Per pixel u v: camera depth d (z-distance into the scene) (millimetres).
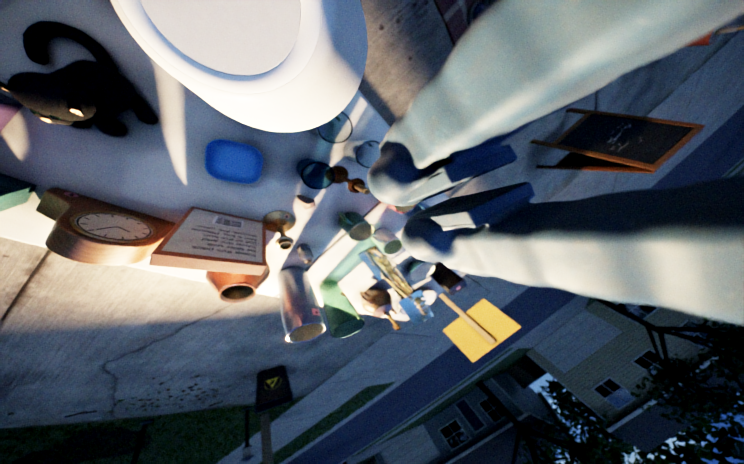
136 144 370
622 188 3561
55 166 340
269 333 1928
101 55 283
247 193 498
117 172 380
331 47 141
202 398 2111
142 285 1205
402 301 567
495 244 68
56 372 1283
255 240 448
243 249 399
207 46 127
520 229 61
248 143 441
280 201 542
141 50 309
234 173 456
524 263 63
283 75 142
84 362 1327
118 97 294
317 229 638
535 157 2021
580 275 51
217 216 471
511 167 1958
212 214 470
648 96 2243
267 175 493
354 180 448
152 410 1903
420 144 73
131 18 112
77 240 303
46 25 248
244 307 1623
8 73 266
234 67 136
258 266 377
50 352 1194
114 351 1375
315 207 593
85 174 363
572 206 61
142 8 111
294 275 631
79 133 331
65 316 1119
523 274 65
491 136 59
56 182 352
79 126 310
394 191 86
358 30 175
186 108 370
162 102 353
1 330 1017
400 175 82
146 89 336
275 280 686
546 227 55
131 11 110
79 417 1585
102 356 1358
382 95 1145
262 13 120
